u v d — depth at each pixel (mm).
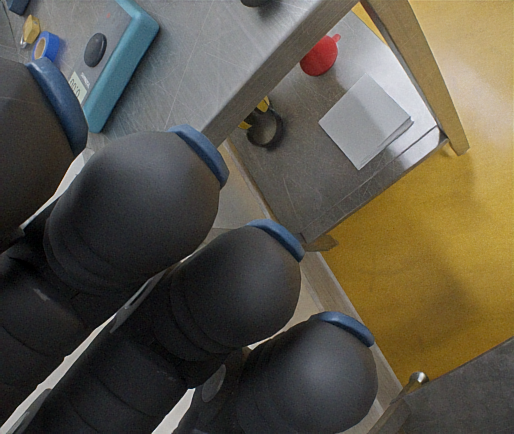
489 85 990
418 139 854
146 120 412
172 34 397
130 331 69
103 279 53
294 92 1054
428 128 842
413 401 853
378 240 1149
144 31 395
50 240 53
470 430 772
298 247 65
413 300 1079
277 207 1061
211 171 52
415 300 1075
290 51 330
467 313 992
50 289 57
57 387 71
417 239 1084
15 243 54
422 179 1087
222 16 356
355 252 1188
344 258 1207
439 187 1059
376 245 1151
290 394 60
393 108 868
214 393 75
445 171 1052
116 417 67
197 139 51
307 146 1019
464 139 883
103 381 68
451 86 1052
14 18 700
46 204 407
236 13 346
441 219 1050
